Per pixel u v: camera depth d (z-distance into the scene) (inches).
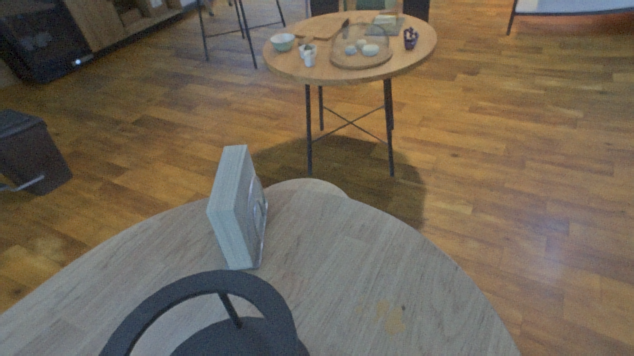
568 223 72.09
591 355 54.62
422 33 76.10
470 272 66.10
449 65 126.52
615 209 73.69
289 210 25.99
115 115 122.79
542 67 119.23
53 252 79.56
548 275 64.22
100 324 20.80
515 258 67.36
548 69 117.87
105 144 109.91
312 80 66.11
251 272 22.39
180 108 122.08
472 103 107.33
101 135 114.02
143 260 23.93
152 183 93.89
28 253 80.13
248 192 22.33
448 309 19.46
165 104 125.19
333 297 20.60
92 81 145.42
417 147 94.46
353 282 21.19
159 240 25.09
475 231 72.77
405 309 19.68
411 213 77.83
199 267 23.06
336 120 107.76
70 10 148.01
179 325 20.27
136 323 15.02
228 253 21.61
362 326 19.21
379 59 67.24
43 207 90.99
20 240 83.31
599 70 113.92
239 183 20.96
